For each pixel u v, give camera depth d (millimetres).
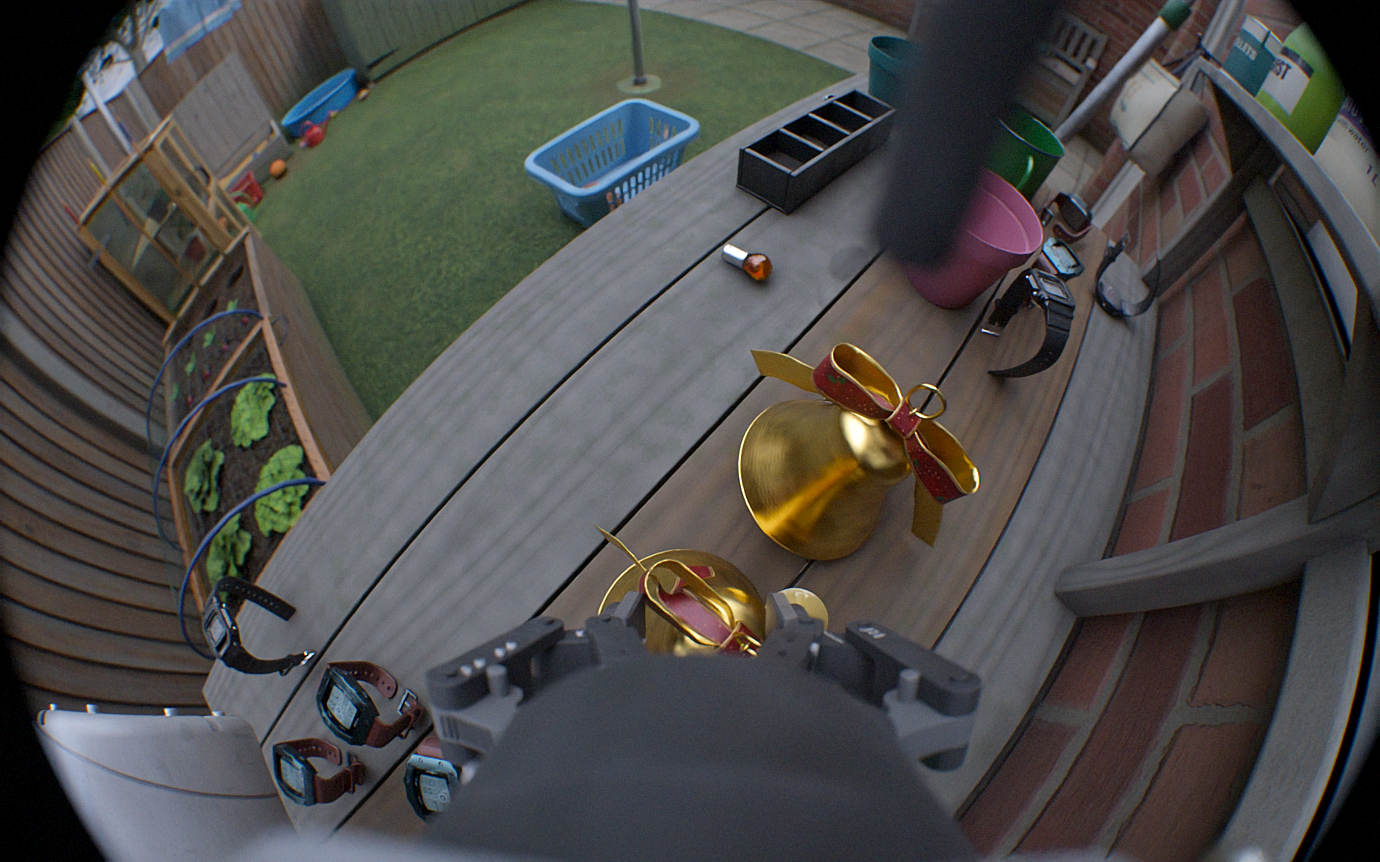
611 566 294
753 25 2221
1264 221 152
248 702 230
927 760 87
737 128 1713
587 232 391
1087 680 231
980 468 318
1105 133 1853
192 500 666
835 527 261
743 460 284
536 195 1562
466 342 351
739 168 388
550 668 131
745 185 402
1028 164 347
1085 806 145
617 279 371
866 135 397
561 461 317
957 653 272
